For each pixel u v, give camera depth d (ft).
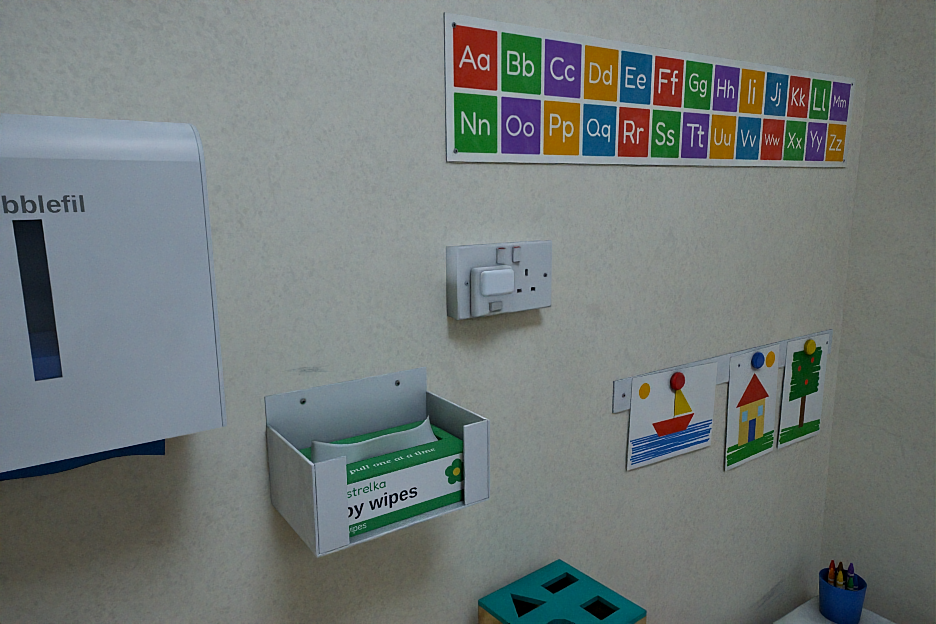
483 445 2.274
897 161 4.063
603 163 2.965
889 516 4.341
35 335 1.776
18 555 1.905
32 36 1.746
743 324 3.795
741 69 3.418
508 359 2.833
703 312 3.565
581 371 3.099
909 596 4.304
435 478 2.221
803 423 4.318
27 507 1.899
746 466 4.036
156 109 1.931
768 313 3.924
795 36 3.654
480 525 2.883
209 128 2.018
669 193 3.264
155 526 2.105
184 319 1.670
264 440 2.265
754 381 3.919
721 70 3.330
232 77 2.034
